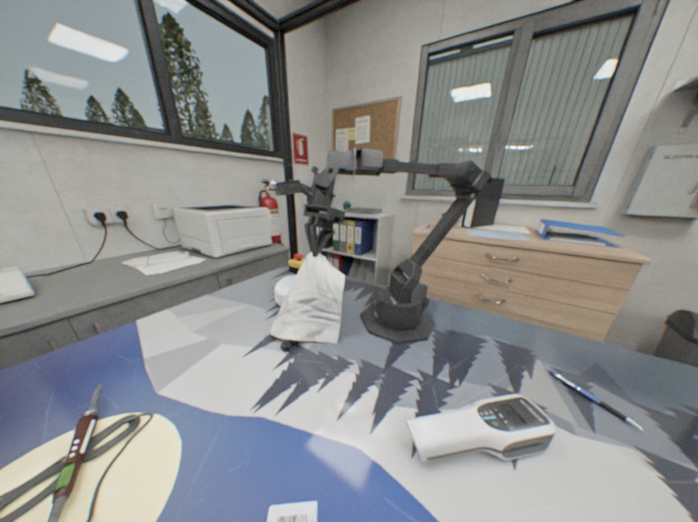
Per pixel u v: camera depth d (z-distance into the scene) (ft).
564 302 3.592
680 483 1.004
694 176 3.776
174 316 2.170
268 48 5.352
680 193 3.901
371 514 0.890
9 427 1.174
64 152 3.120
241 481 0.980
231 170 5.103
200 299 2.495
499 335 1.989
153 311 2.827
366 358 1.693
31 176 2.939
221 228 3.670
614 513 0.906
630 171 4.296
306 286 1.736
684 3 3.522
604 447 1.139
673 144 3.952
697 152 3.694
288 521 0.866
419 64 5.588
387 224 6.732
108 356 1.661
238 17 4.638
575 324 3.599
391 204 7.016
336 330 1.828
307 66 6.274
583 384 1.505
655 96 3.907
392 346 1.825
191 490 0.948
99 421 1.212
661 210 4.065
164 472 1.005
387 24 5.693
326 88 7.045
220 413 1.267
